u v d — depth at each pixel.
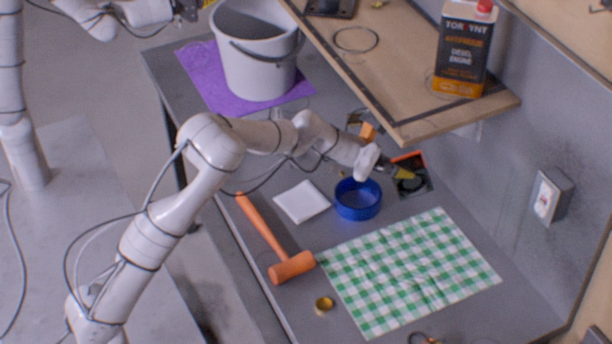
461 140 1.884
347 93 2.331
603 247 1.535
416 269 1.832
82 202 2.031
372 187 1.999
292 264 1.793
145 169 3.387
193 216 1.329
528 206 1.617
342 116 2.252
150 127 3.595
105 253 1.902
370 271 1.830
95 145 2.196
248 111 2.269
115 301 1.361
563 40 1.446
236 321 2.794
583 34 1.390
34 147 1.985
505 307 1.749
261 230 1.898
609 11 1.307
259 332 2.525
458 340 1.687
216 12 2.241
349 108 2.279
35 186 2.056
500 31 1.587
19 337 1.726
